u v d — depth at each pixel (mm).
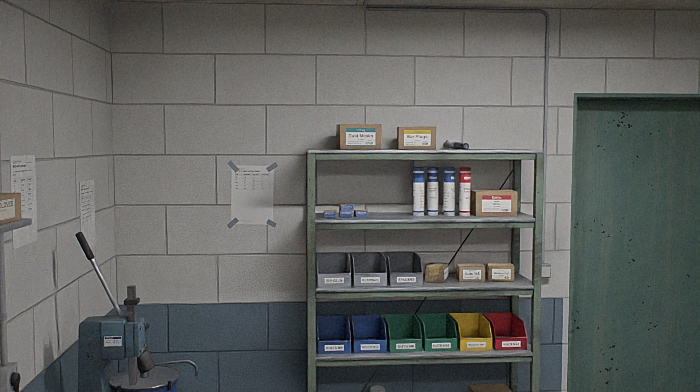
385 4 3488
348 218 3267
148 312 3526
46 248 2530
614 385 3979
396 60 3533
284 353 3594
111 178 3424
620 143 3882
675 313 3976
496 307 3663
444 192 3385
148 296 3521
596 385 3970
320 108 3521
